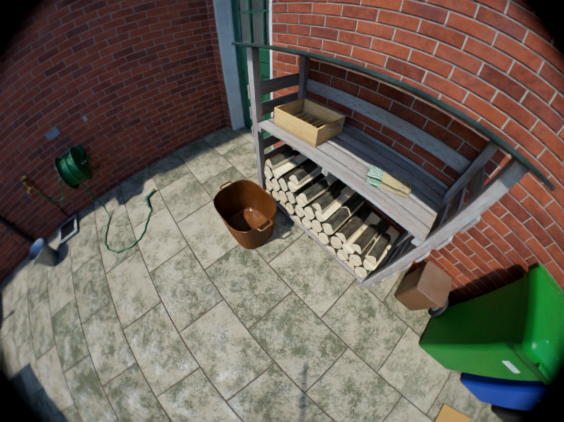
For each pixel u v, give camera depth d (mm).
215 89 2162
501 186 347
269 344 1129
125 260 1433
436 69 596
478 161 628
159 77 1593
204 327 1175
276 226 1686
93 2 659
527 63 271
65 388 662
